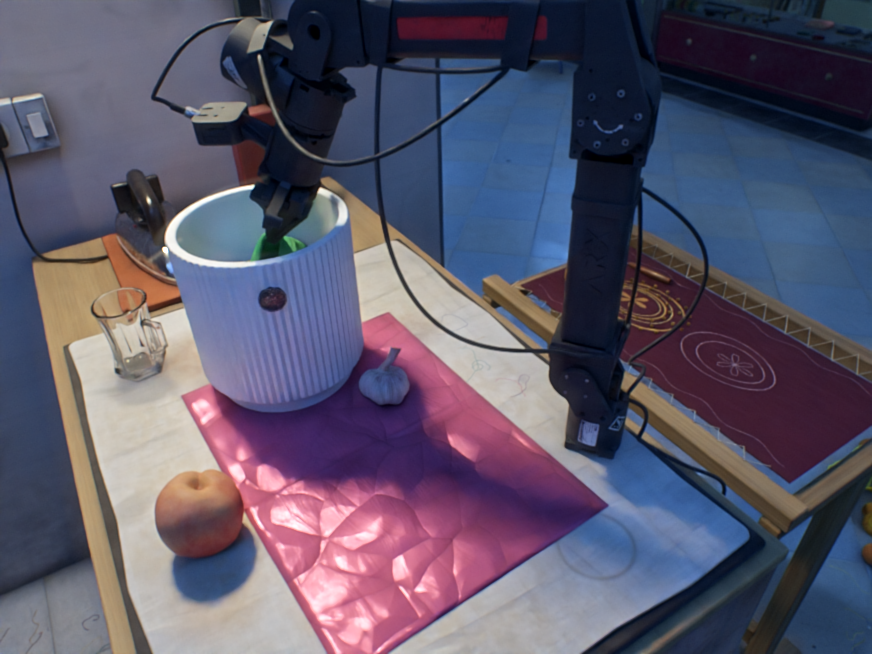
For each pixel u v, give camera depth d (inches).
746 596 24.88
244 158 44.37
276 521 25.46
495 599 22.51
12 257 45.27
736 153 134.43
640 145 19.90
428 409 30.24
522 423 29.34
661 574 23.01
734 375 37.68
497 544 24.26
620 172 20.44
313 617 22.17
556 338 25.04
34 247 44.15
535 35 19.16
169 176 48.24
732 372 37.91
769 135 142.03
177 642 21.62
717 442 32.95
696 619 22.28
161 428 29.89
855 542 59.70
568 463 27.35
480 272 100.33
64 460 55.21
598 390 24.99
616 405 26.89
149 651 21.55
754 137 141.32
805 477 66.12
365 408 30.45
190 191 49.62
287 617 22.24
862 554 57.86
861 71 136.89
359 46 21.26
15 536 56.29
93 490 27.85
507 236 109.16
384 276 39.80
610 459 27.40
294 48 21.91
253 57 22.84
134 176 41.07
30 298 47.27
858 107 139.90
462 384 31.55
